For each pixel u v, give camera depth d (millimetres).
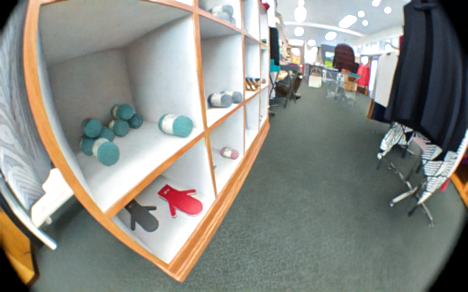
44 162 120
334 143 1230
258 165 1047
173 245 407
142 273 367
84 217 537
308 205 687
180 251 389
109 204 186
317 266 376
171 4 204
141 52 404
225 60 664
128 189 225
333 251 412
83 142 295
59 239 298
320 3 2458
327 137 1344
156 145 372
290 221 620
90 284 193
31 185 53
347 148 1129
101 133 349
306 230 555
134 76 478
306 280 333
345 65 2295
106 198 197
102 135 350
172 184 694
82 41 183
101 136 347
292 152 1160
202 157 508
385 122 1202
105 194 205
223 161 857
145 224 458
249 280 384
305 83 5563
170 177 713
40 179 94
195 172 576
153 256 272
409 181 536
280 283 351
